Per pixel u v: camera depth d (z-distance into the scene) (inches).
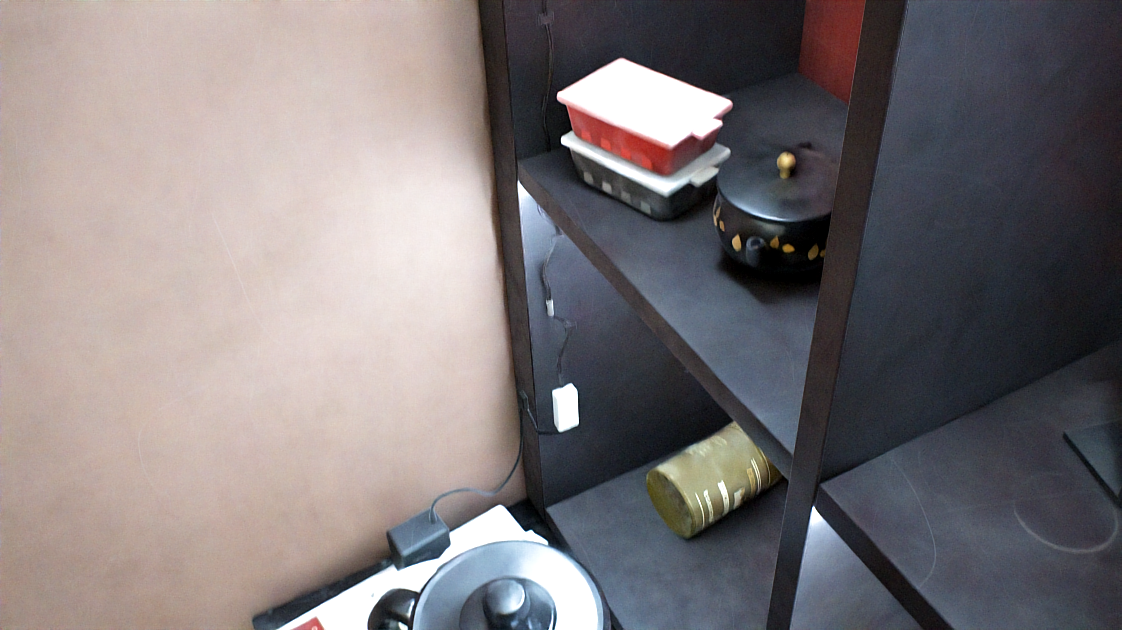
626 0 30.75
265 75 28.73
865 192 17.44
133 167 28.46
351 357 36.07
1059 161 19.52
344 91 30.14
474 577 29.65
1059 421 23.35
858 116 16.94
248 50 28.10
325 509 39.84
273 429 36.28
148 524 36.07
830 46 33.81
